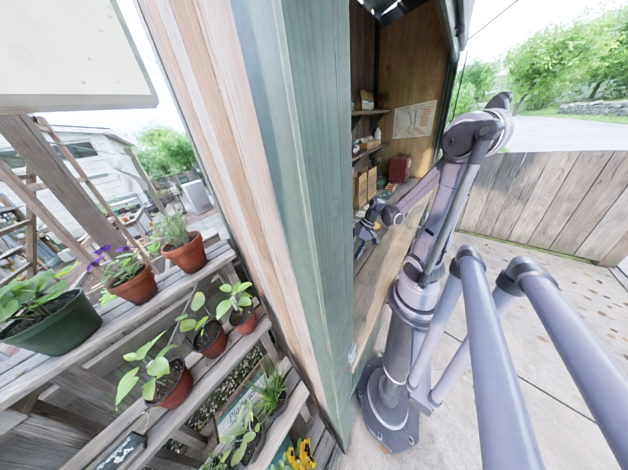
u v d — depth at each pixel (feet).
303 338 1.400
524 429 0.182
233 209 1.512
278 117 0.427
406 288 1.414
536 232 4.964
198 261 1.770
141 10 1.289
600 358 0.232
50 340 1.084
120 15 0.215
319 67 0.411
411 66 4.147
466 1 2.016
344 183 0.647
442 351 3.375
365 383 3.061
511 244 5.633
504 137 0.723
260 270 1.680
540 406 2.507
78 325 1.201
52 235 12.383
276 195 0.623
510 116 0.712
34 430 1.094
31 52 0.172
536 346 3.139
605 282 3.890
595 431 2.213
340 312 0.905
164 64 1.413
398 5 3.950
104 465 1.059
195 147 1.784
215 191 1.949
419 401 1.042
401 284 1.485
